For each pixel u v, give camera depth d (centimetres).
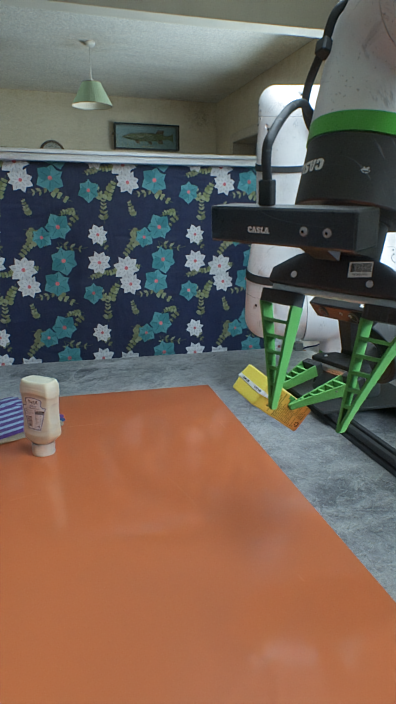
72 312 155.5
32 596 62.0
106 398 126.9
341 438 105.2
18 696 49.6
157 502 81.6
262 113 100.5
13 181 142.9
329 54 41.8
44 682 50.9
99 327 158.7
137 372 147.9
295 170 102.3
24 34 385.1
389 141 38.2
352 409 41.5
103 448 100.1
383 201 38.6
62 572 66.0
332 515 78.6
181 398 127.0
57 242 149.6
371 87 38.2
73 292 154.2
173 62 451.0
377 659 53.6
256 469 92.1
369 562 68.3
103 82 521.8
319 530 74.7
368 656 54.0
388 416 116.7
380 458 94.1
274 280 46.8
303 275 44.7
